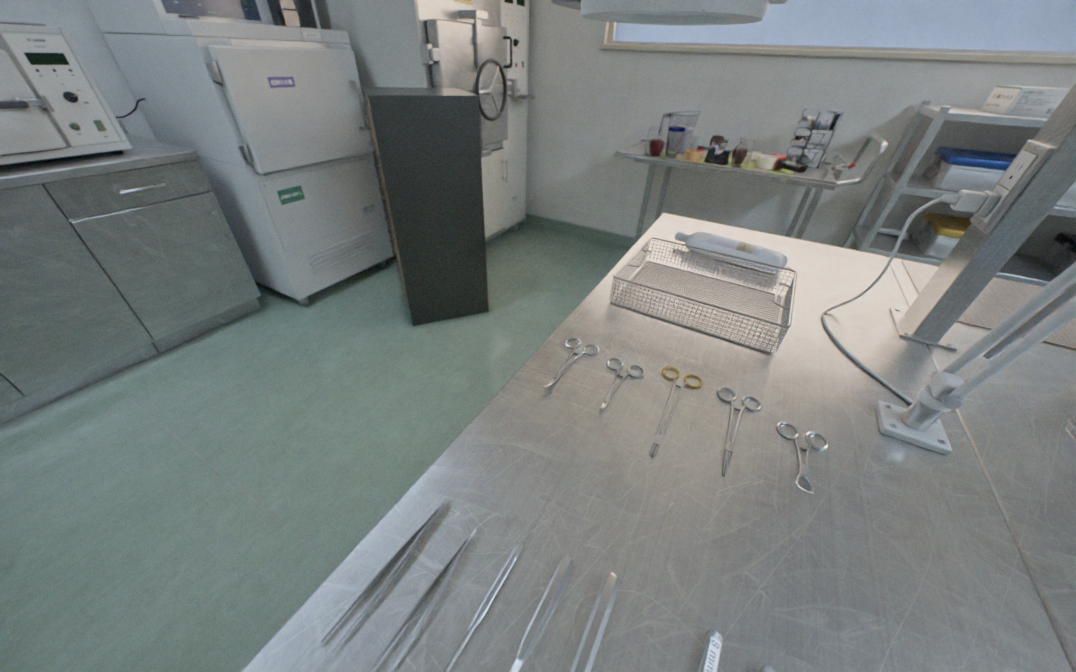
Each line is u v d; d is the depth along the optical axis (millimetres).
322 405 1629
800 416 522
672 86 2352
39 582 1069
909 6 1804
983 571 368
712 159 2022
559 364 594
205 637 983
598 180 2876
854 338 677
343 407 1624
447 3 1924
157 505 1257
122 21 1627
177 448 1434
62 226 1424
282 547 1164
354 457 1428
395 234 1796
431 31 1853
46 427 1491
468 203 1847
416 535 374
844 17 1921
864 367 606
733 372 592
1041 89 1513
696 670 301
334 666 296
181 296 1810
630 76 2434
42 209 1371
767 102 2170
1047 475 458
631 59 2385
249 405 1616
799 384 574
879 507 418
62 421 1517
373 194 2359
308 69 1780
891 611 338
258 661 297
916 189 1745
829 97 2036
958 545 387
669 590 346
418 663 299
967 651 317
